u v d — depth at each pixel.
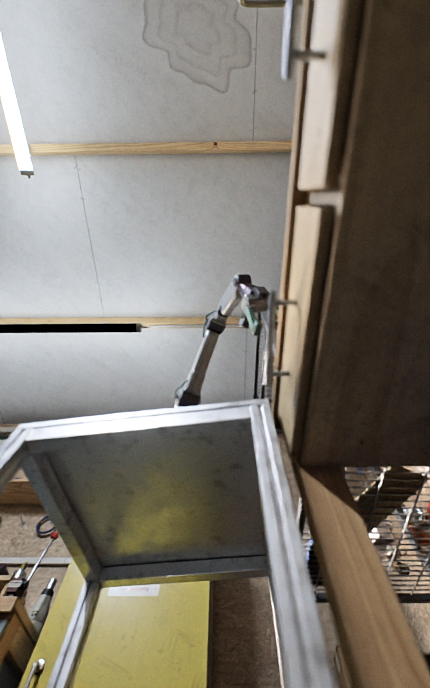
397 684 0.289
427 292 0.389
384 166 0.330
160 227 2.259
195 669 1.016
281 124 1.983
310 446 0.503
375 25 0.281
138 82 1.895
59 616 1.149
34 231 2.278
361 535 0.417
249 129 1.996
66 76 1.885
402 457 0.512
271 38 1.802
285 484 0.447
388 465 0.520
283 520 0.406
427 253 0.369
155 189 2.151
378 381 0.447
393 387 0.452
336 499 0.467
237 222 2.241
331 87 0.325
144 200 2.182
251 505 0.762
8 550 1.826
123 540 0.826
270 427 0.559
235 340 2.653
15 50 1.834
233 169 2.094
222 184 2.134
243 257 2.348
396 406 0.467
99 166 2.093
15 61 1.856
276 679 1.335
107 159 2.075
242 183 2.131
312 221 0.395
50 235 2.289
